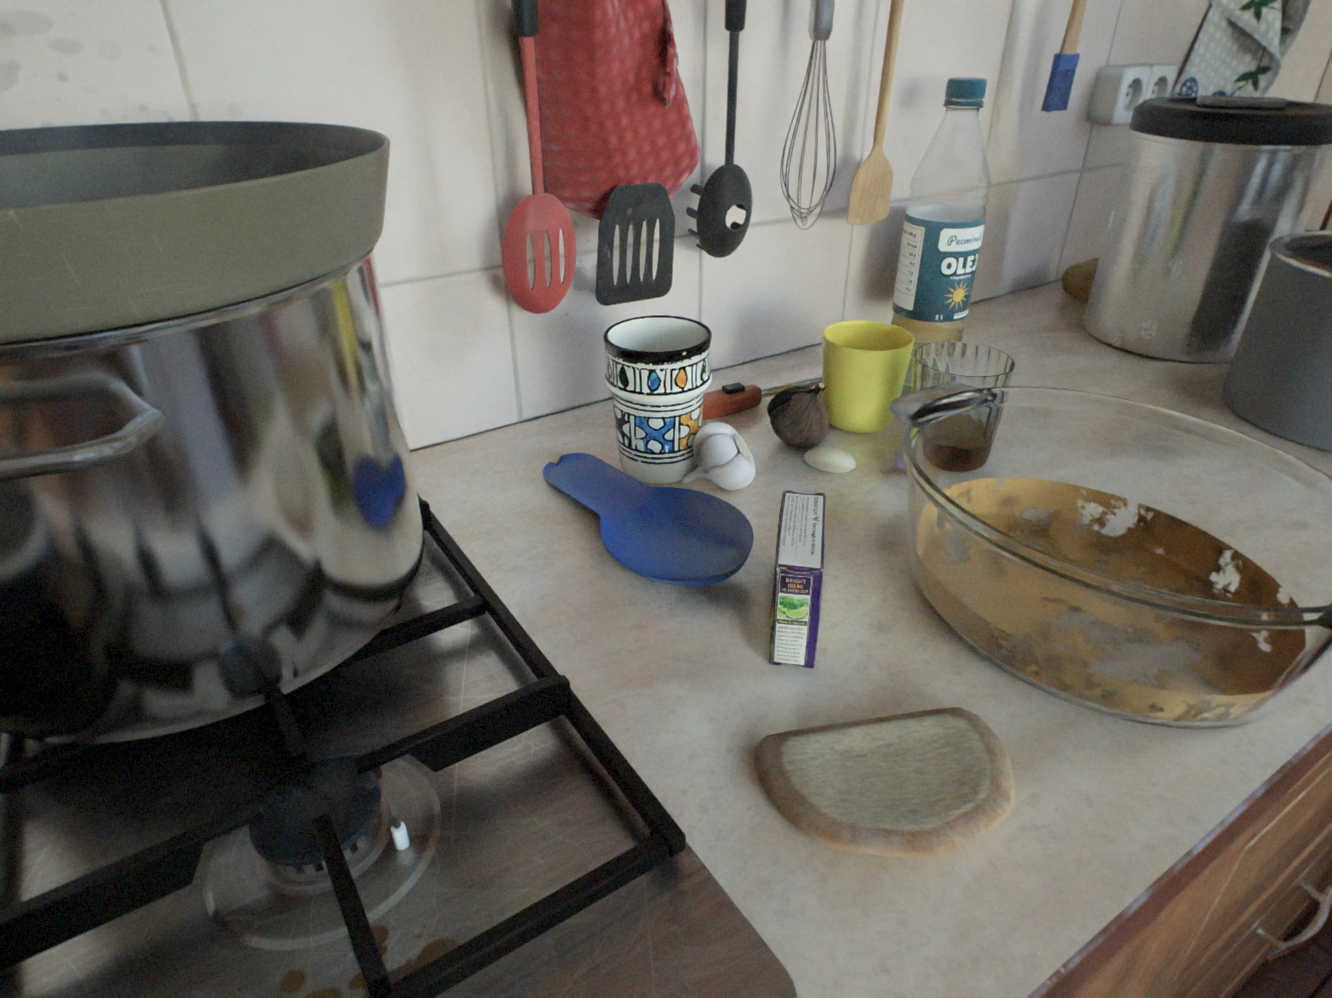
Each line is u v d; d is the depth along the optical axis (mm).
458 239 671
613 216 675
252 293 322
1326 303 689
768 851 385
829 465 687
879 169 829
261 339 341
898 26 757
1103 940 351
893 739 429
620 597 550
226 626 375
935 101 894
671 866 372
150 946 341
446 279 680
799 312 916
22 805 401
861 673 487
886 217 928
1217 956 781
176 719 384
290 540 381
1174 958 630
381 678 476
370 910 352
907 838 376
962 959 342
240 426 345
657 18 621
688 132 675
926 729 433
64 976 331
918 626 524
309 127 474
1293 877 856
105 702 370
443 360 708
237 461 350
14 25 476
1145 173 867
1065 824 398
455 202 657
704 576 554
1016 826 397
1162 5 1037
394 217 636
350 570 417
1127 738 444
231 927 346
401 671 481
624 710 462
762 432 761
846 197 883
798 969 338
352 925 309
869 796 398
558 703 426
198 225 292
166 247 289
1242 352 782
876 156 818
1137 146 878
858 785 404
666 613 536
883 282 971
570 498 660
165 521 341
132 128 483
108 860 375
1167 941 587
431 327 690
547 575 572
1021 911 360
